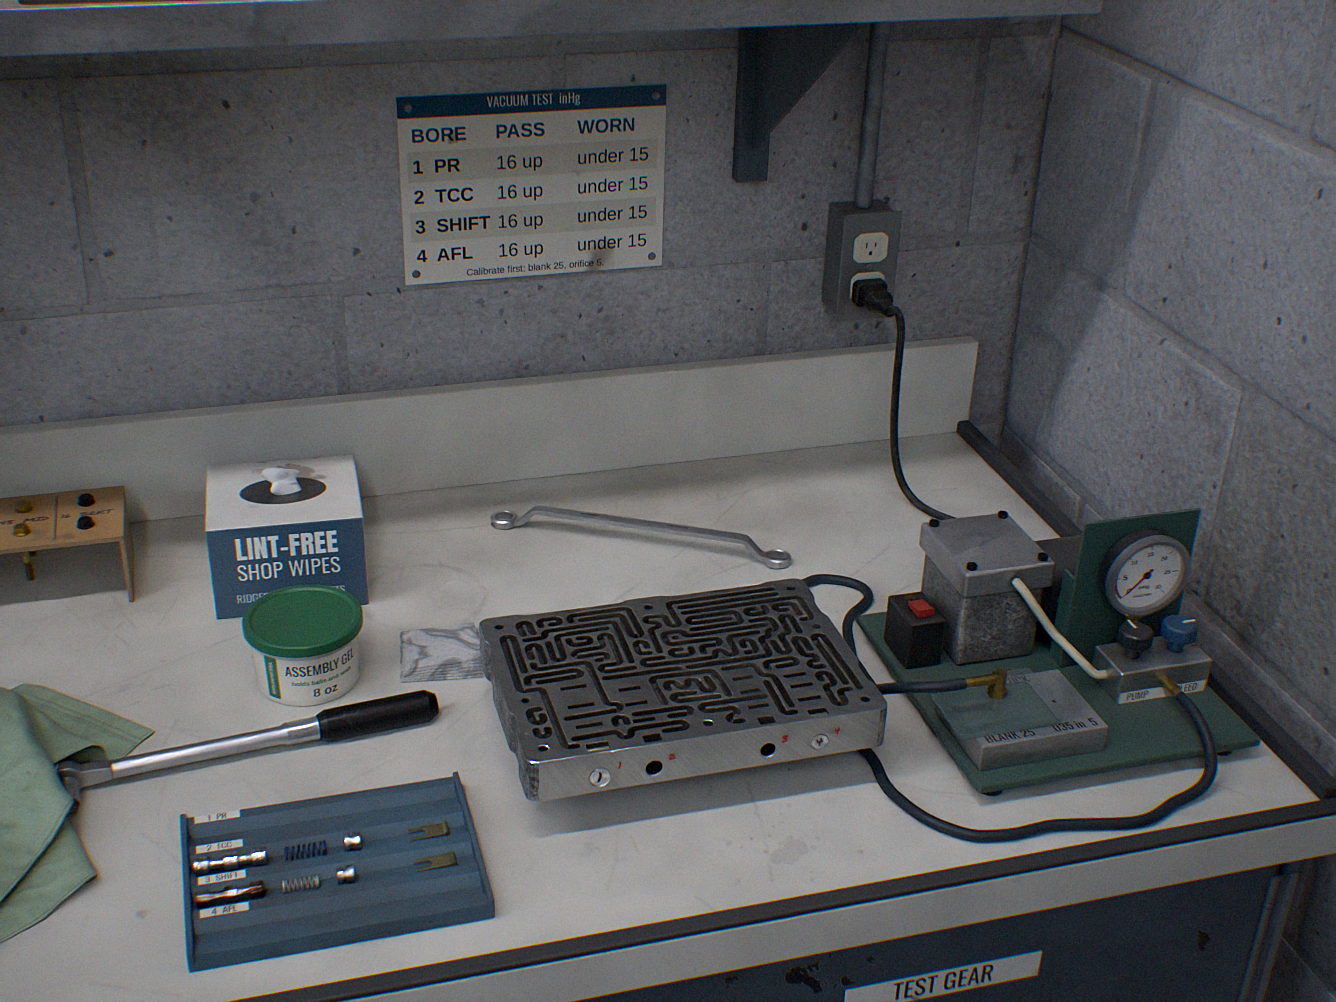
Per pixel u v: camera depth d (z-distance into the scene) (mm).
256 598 1337
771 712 1129
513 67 1398
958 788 1172
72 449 1426
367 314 1468
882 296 1507
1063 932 1153
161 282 1400
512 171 1439
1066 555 1282
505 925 1039
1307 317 1223
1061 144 1539
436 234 1447
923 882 1077
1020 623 1268
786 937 1059
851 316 1552
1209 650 1396
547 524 1492
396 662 1292
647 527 1450
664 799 1152
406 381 1509
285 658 1213
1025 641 1278
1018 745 1156
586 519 1461
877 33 1443
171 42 1069
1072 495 1595
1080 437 1566
